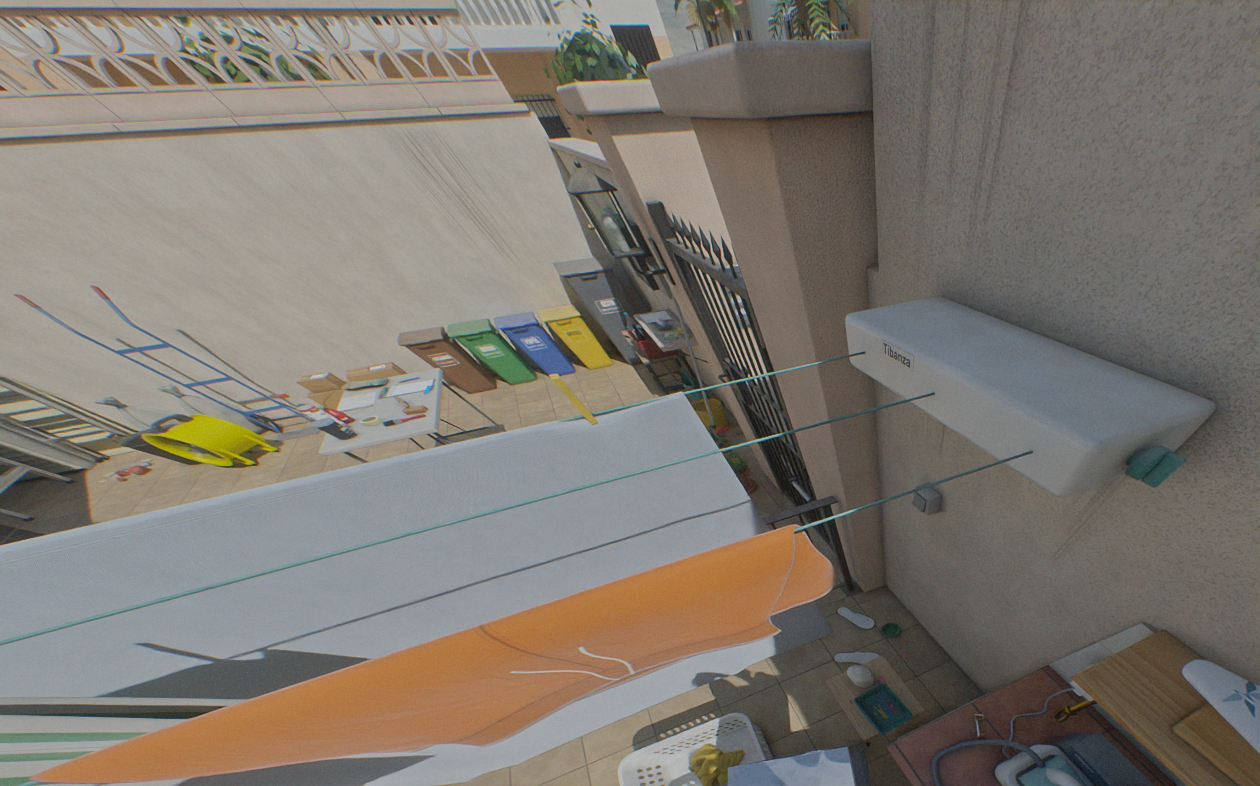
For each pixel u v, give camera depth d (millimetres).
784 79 455
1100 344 437
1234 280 318
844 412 974
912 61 428
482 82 2690
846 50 457
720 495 691
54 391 3014
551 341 3791
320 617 554
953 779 855
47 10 2015
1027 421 379
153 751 235
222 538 420
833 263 673
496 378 4081
